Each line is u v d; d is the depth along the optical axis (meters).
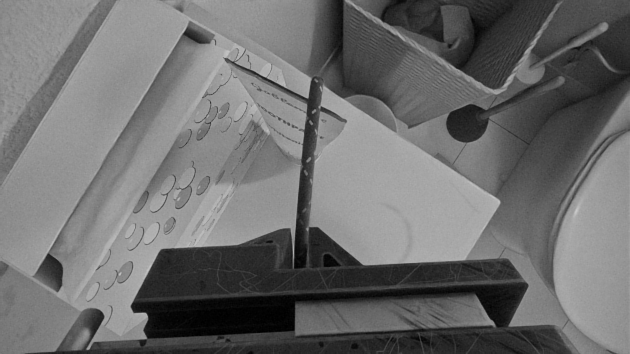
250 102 0.219
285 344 0.057
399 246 0.282
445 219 0.282
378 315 0.065
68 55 0.233
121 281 0.214
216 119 0.218
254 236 0.284
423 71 0.651
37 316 0.284
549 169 0.845
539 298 1.056
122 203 0.209
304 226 0.115
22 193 0.218
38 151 0.220
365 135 0.287
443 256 0.281
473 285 0.068
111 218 0.210
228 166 0.228
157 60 0.221
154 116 0.233
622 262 0.618
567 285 0.622
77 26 0.226
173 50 0.241
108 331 0.282
